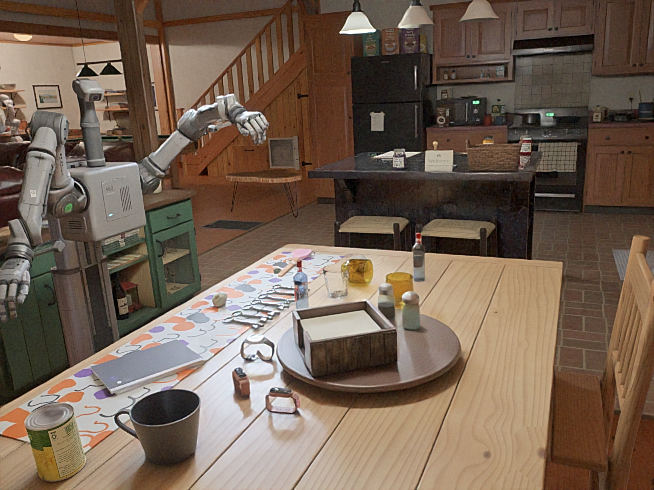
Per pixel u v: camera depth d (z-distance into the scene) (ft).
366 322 4.123
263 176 20.868
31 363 8.815
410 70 19.438
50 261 9.024
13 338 8.499
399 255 6.799
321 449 3.211
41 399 3.873
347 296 5.538
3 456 3.282
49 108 37.148
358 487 2.874
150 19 34.581
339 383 3.652
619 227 17.139
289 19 28.580
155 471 3.078
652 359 4.161
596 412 5.149
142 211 6.891
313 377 3.746
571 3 18.255
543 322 4.715
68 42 36.973
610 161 18.214
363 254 6.937
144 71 13.266
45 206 4.894
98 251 7.109
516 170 9.173
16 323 8.530
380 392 3.760
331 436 3.311
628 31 17.856
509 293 5.399
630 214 18.670
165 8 34.931
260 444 3.268
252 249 16.791
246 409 3.639
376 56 19.772
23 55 35.260
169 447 3.054
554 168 18.655
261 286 5.921
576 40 18.318
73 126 39.095
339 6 22.345
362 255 6.284
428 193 10.563
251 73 30.215
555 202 19.104
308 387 3.871
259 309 5.222
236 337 4.704
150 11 34.539
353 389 3.603
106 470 3.108
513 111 20.854
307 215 21.026
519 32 19.072
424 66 19.694
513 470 2.941
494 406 3.530
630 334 4.931
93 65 38.285
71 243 6.715
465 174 9.223
